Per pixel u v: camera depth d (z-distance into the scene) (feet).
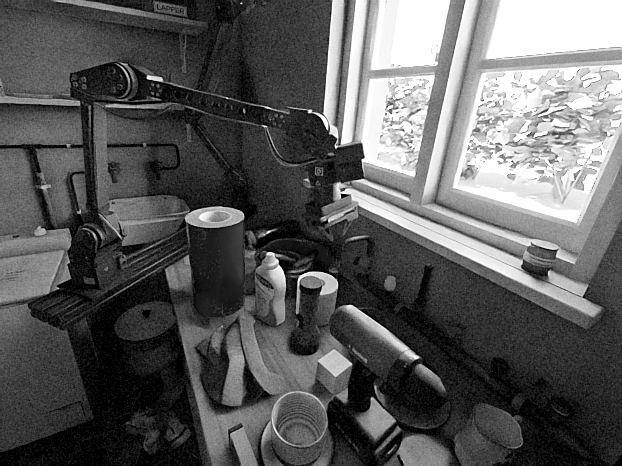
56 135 4.522
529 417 1.544
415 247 2.464
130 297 5.972
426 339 2.413
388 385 1.422
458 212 2.471
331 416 1.686
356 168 1.817
